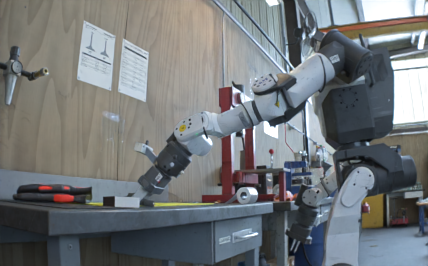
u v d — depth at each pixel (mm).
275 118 967
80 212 602
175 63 2105
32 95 1170
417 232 6283
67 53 1338
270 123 978
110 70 1578
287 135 4256
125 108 1662
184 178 2090
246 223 1371
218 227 1153
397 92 8946
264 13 4609
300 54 5399
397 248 4802
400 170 1053
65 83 1325
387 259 4091
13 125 1085
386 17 7589
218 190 2475
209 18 2584
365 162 1121
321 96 1116
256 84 959
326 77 954
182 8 2228
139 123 1752
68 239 622
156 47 1934
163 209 841
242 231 1323
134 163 1690
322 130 1167
